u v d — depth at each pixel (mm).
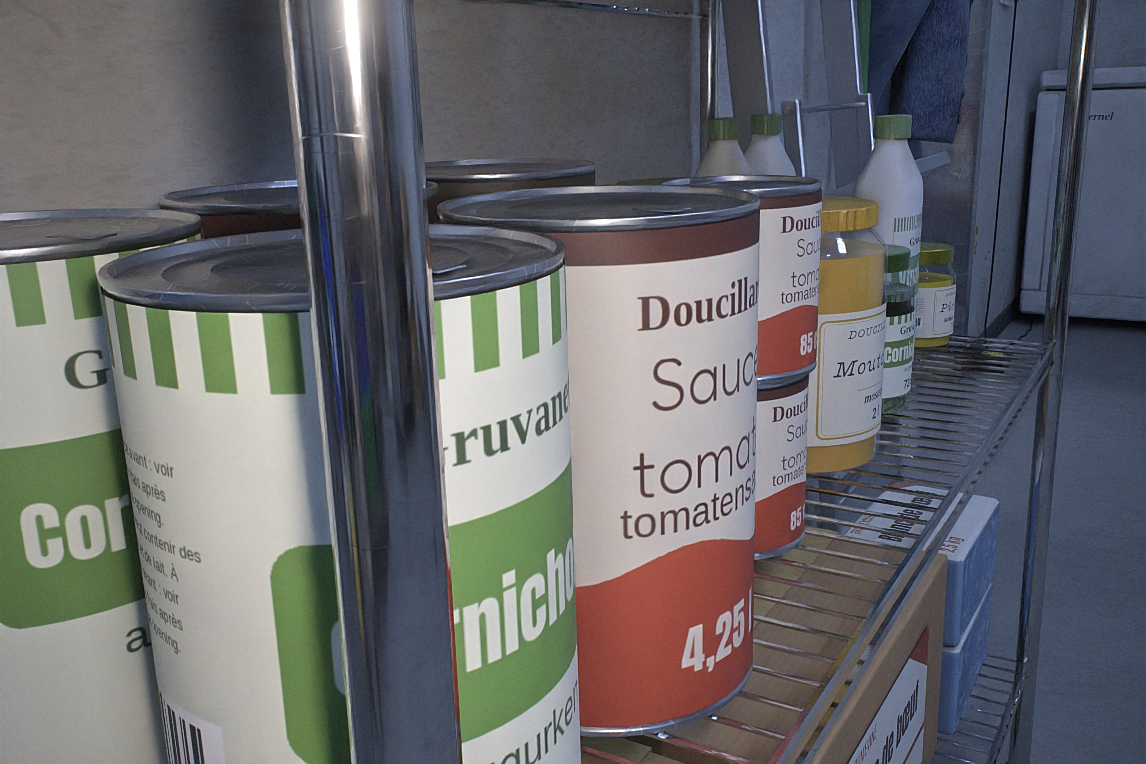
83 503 430
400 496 216
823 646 923
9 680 436
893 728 952
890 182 1055
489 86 1016
